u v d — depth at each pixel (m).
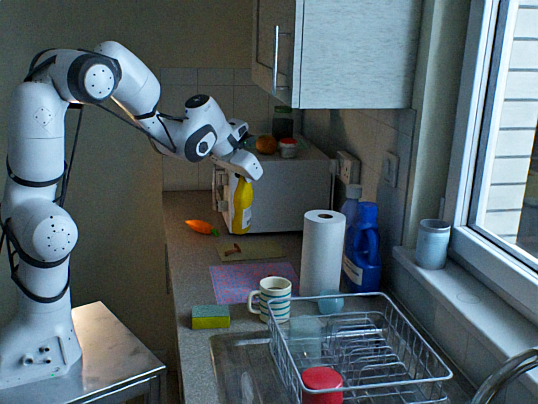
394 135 1.619
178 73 2.376
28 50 2.243
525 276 1.202
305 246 1.574
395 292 1.650
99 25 2.266
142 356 1.393
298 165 1.999
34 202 1.240
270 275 1.674
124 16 2.274
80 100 1.205
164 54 2.349
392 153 1.636
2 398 1.230
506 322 1.221
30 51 2.245
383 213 1.714
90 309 1.600
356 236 1.623
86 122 2.370
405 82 1.498
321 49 1.427
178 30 2.331
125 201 2.506
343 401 1.201
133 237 2.564
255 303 1.571
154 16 2.297
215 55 2.391
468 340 1.279
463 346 1.300
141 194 2.511
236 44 2.394
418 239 1.470
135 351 1.412
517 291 1.226
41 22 2.221
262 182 1.991
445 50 1.429
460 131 1.423
